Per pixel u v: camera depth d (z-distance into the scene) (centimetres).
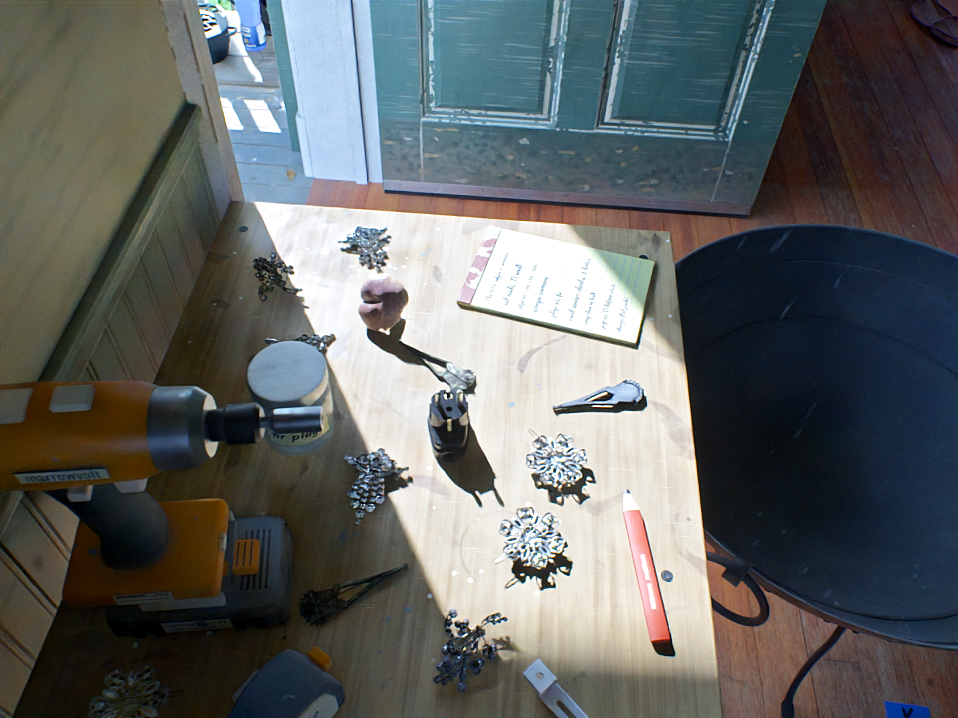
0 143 58.9
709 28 186.8
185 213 92.6
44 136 64.3
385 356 82.8
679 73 195.8
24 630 66.5
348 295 88.1
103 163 73.8
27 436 46.3
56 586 71.0
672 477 74.3
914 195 234.8
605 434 77.1
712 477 143.5
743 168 214.1
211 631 64.5
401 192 229.7
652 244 94.2
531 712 61.0
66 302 69.4
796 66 191.4
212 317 85.7
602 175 219.5
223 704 61.0
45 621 69.6
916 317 155.1
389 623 65.1
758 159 211.6
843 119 258.5
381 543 69.6
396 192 229.8
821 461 153.0
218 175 98.4
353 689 61.8
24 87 61.2
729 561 108.4
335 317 86.0
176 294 92.0
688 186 220.0
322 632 64.6
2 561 63.0
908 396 154.4
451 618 65.5
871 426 154.9
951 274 151.1
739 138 207.4
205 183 97.9
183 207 92.0
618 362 82.8
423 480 73.6
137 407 47.6
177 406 48.1
